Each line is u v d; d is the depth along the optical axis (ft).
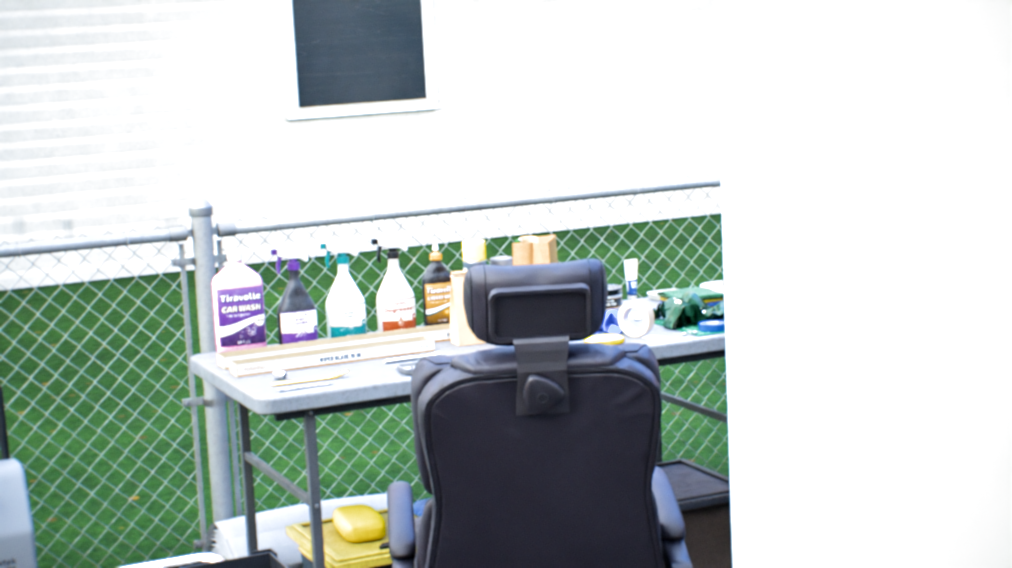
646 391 9.799
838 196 1.518
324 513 17.022
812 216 1.557
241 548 16.509
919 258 1.426
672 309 15.825
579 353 9.749
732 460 1.726
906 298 1.447
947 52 1.367
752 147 1.633
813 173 1.549
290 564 16.520
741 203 1.661
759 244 1.640
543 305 9.578
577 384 9.748
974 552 1.403
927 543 1.457
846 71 1.489
